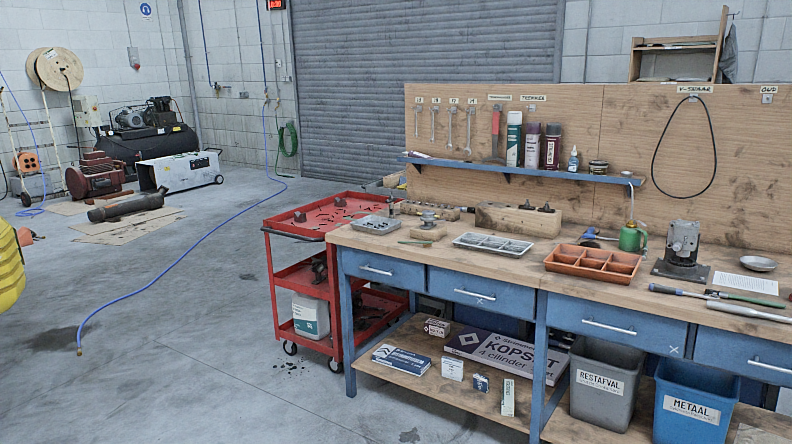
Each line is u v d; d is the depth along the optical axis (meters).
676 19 4.641
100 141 7.363
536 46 5.314
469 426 2.444
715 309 1.605
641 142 2.186
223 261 4.525
